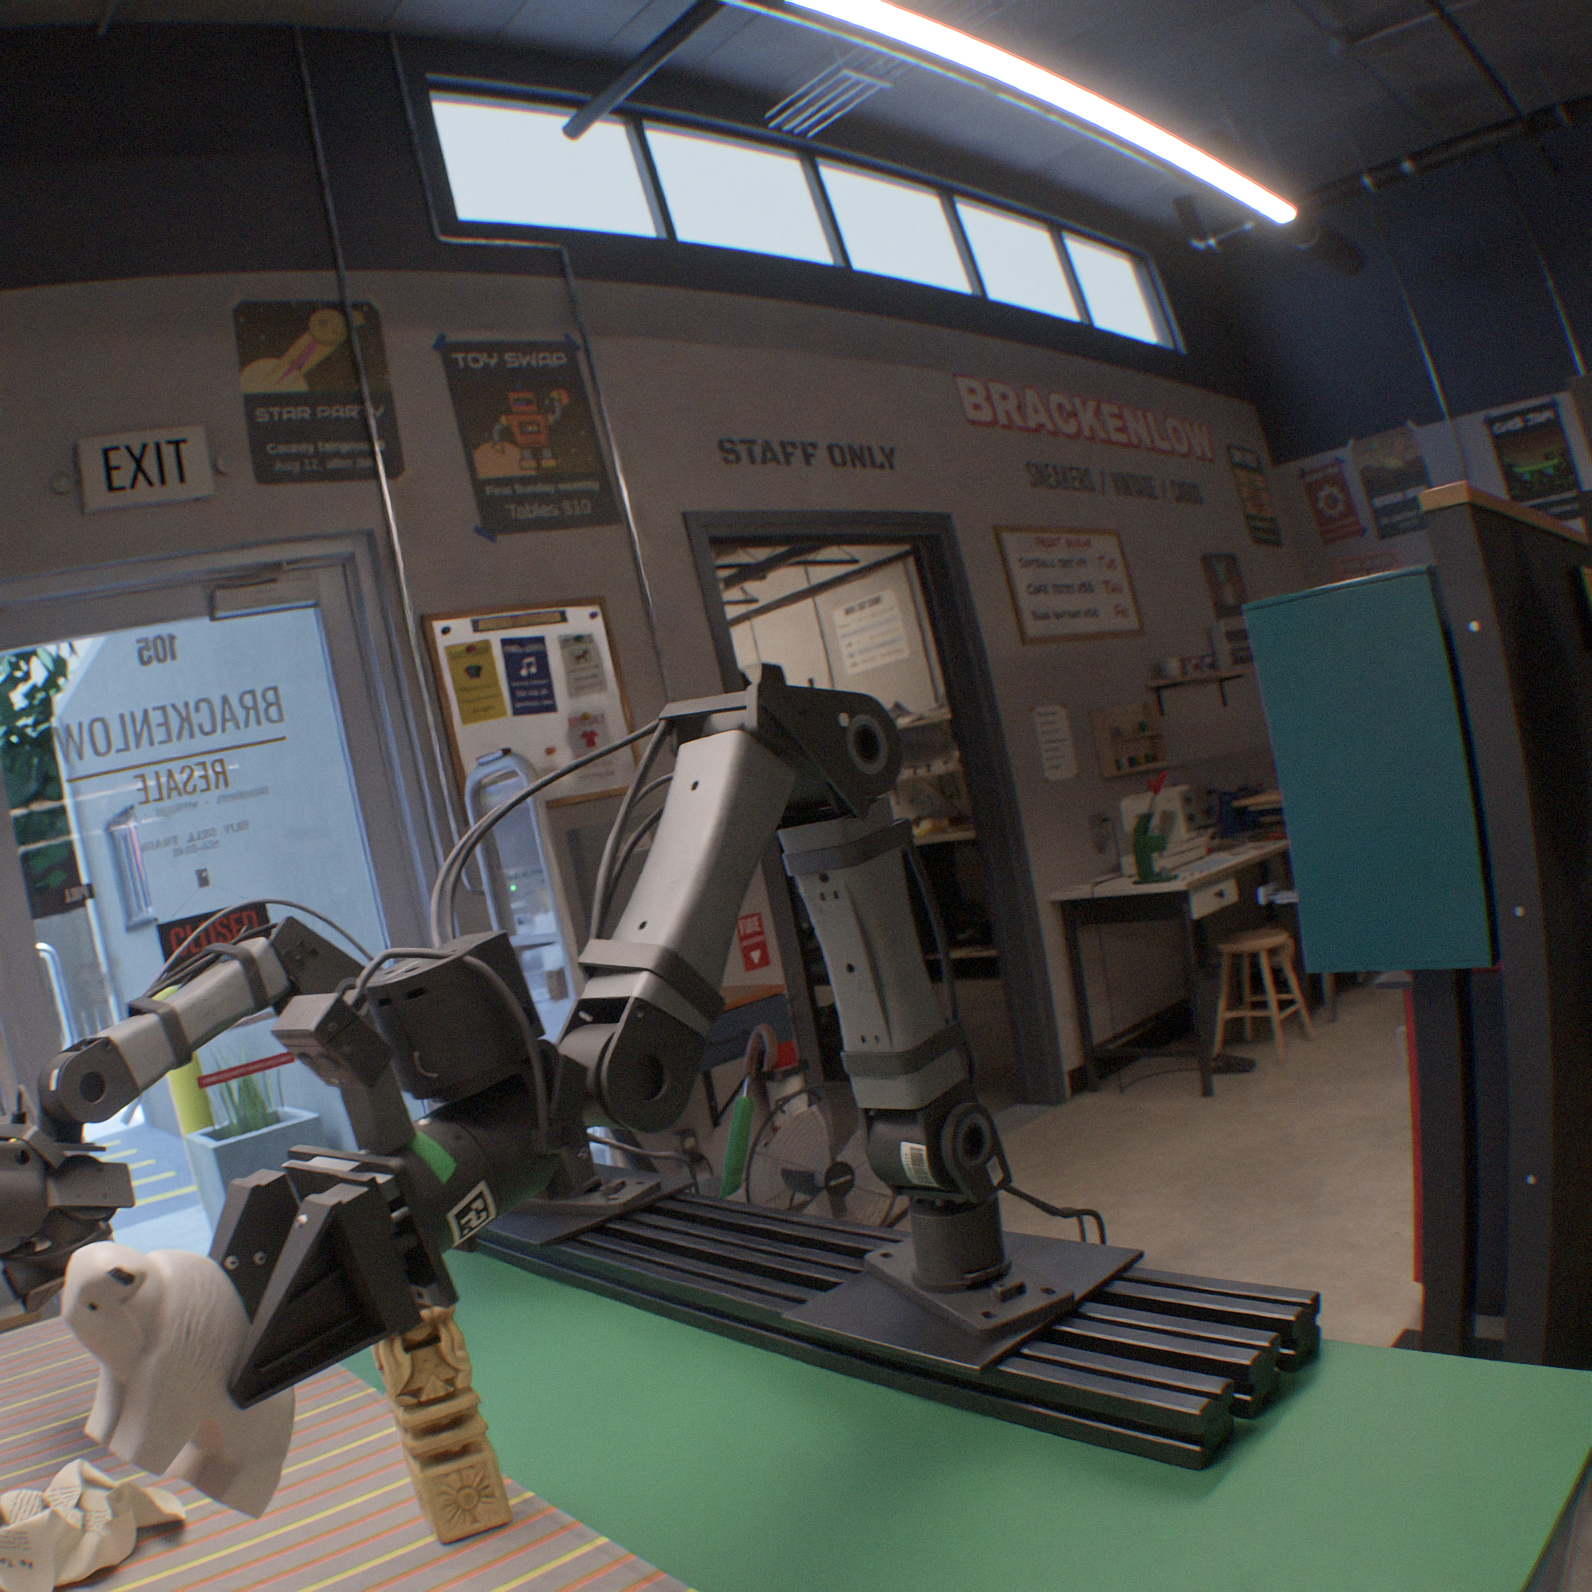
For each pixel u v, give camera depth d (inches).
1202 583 204.25
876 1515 25.81
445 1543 28.65
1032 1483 25.21
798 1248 40.09
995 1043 221.50
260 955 40.71
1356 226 186.88
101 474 104.92
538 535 131.33
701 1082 140.39
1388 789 61.53
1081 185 189.52
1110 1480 24.28
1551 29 103.89
